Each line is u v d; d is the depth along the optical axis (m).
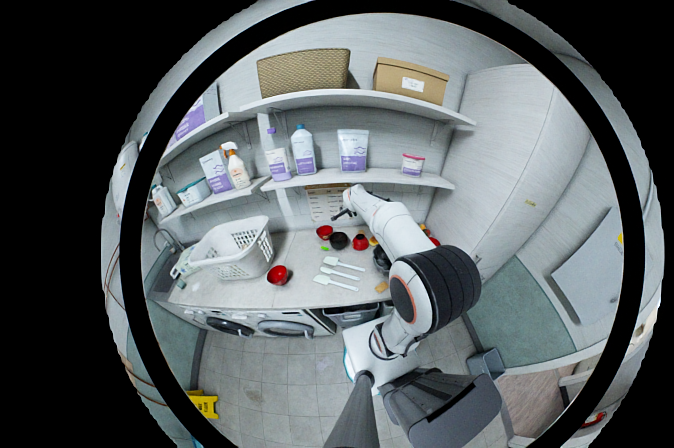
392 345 0.290
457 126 0.575
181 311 0.455
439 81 0.297
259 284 0.594
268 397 0.683
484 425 0.109
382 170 0.703
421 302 0.118
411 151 0.704
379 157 0.705
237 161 0.381
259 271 0.600
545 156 0.263
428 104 0.366
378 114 0.524
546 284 0.587
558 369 0.772
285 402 0.701
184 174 0.326
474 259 0.711
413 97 0.353
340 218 0.960
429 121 0.575
